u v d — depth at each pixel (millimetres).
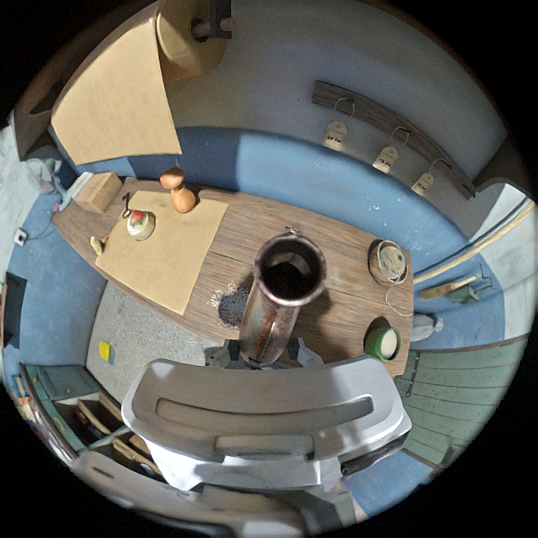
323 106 174
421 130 113
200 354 977
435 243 285
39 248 377
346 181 292
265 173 355
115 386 748
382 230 364
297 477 125
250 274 339
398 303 309
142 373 81
